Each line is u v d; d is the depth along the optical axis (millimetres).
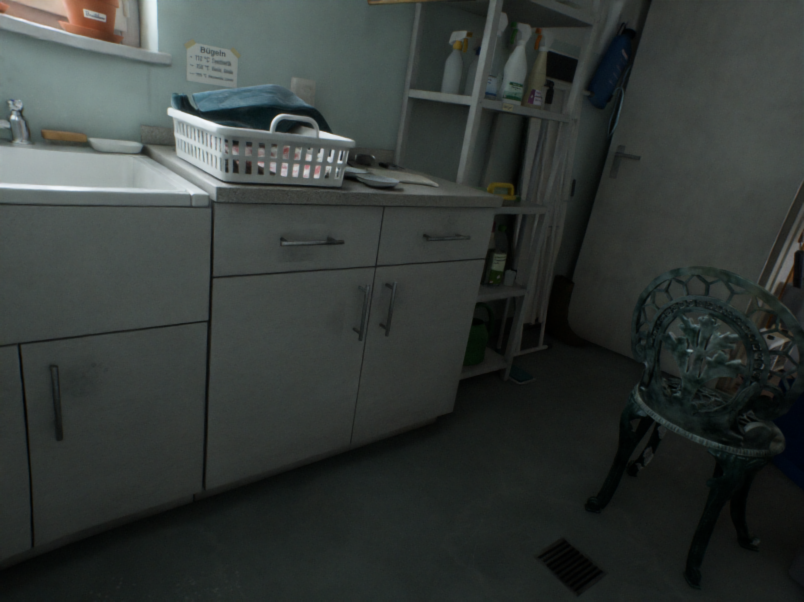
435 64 2056
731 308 1228
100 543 1314
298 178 1243
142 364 1170
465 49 1900
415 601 1290
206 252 1164
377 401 1678
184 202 1100
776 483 2018
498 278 2227
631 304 2878
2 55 1313
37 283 992
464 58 2129
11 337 1000
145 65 1478
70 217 984
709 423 1360
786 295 3113
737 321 1232
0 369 1010
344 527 1474
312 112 1495
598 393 2482
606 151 2952
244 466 1447
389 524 1510
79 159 1344
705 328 1288
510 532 1554
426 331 1698
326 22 1739
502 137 2421
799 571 1552
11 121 1297
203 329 1226
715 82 2465
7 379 1023
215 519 1433
